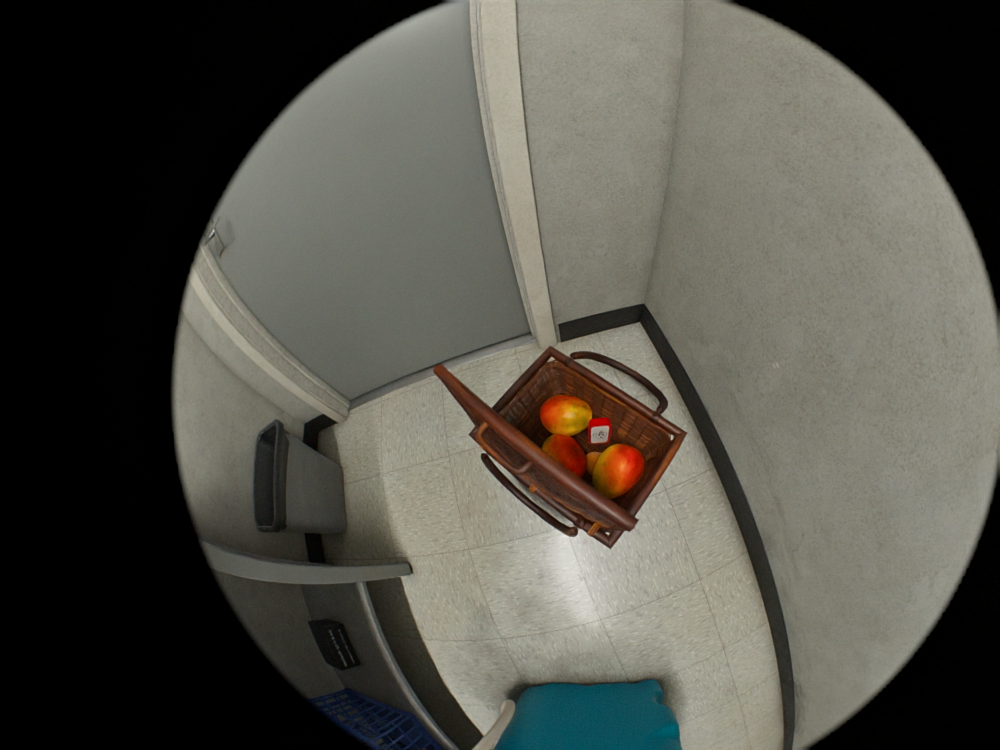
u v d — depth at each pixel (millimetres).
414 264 552
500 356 938
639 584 602
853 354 243
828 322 275
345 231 359
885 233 117
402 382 893
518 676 444
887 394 191
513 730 198
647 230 636
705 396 715
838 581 260
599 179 468
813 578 339
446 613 534
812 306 296
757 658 418
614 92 270
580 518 485
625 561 635
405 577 573
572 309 834
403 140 260
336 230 339
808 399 357
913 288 108
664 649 493
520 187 426
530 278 658
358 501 673
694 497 711
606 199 522
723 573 596
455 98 227
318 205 250
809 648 271
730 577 588
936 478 91
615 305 882
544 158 389
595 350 943
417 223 459
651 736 174
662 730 190
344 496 674
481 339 909
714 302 546
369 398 862
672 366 856
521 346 956
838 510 296
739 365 532
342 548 576
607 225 592
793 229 267
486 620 538
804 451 384
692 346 705
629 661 480
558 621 550
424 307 687
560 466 285
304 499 443
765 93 128
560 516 696
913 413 145
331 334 566
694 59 158
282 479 365
